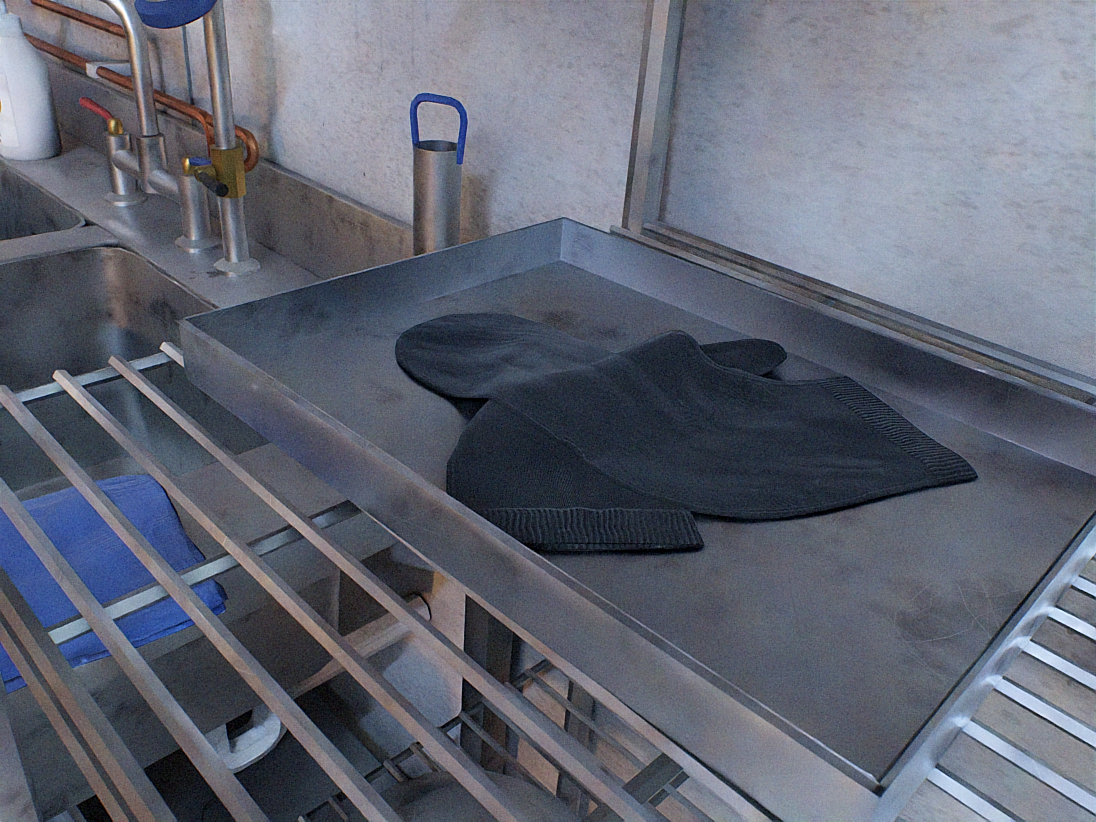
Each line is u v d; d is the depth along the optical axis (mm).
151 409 1153
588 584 303
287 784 1241
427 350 436
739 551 323
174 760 1262
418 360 426
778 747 225
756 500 347
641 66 603
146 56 1057
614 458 359
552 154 743
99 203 1196
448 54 796
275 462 714
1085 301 495
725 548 324
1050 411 388
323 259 1021
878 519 346
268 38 993
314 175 1009
